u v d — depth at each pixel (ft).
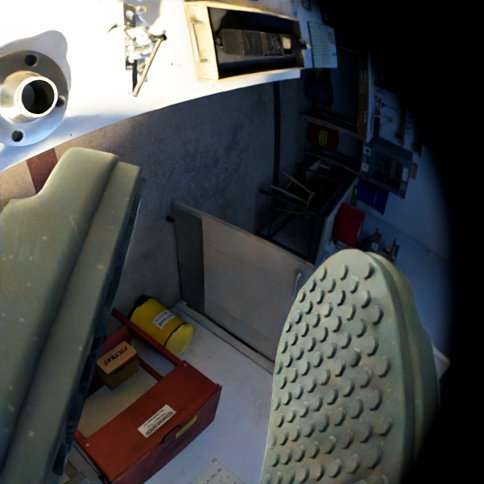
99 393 7.721
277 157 9.243
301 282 5.171
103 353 6.923
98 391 7.766
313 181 10.567
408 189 7.863
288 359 0.199
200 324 8.540
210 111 6.451
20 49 1.277
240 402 6.718
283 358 0.210
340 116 8.834
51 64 1.354
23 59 1.263
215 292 7.665
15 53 1.224
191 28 1.587
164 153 6.273
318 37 3.517
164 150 6.234
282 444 0.168
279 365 0.209
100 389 7.795
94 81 1.600
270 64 2.288
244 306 7.011
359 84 6.165
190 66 1.902
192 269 7.914
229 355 7.666
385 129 7.487
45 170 4.983
